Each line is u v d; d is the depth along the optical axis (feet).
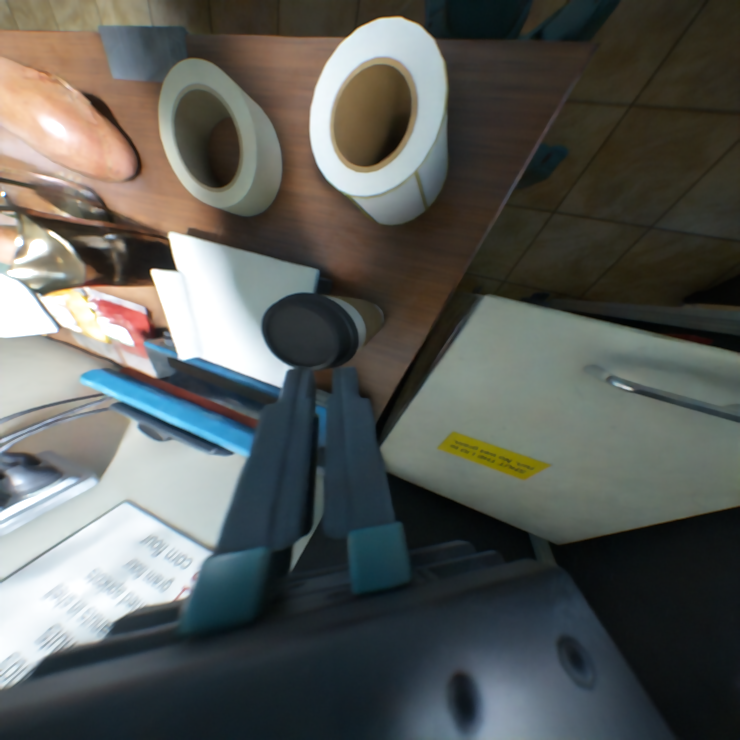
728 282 2.125
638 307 1.469
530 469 0.877
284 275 0.561
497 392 0.740
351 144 0.375
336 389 0.261
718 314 1.032
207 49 0.459
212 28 2.428
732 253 2.063
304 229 0.597
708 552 0.736
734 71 1.606
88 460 1.016
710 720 0.593
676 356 0.525
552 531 1.047
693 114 1.750
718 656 0.629
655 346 0.528
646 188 2.026
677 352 0.520
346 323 0.361
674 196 1.998
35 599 0.637
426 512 1.226
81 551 0.744
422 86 0.275
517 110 0.367
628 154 1.958
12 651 0.558
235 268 0.599
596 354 0.580
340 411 0.232
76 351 1.734
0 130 0.766
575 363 0.609
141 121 0.586
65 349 1.726
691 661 0.662
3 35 0.585
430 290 0.572
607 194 2.124
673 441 0.634
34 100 0.455
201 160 0.567
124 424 1.231
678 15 1.565
